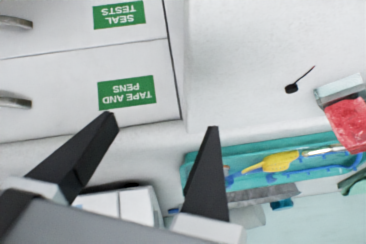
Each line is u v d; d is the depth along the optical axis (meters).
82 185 0.137
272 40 0.319
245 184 0.761
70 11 0.627
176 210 0.970
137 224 0.085
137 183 0.689
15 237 0.087
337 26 0.313
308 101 0.451
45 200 0.095
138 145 0.519
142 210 0.610
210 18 0.280
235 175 0.724
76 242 0.083
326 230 1.053
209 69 0.349
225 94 0.402
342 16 0.301
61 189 0.128
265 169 0.653
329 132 0.563
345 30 0.320
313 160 0.702
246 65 0.351
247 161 0.644
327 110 0.418
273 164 0.666
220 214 0.109
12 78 0.578
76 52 0.595
